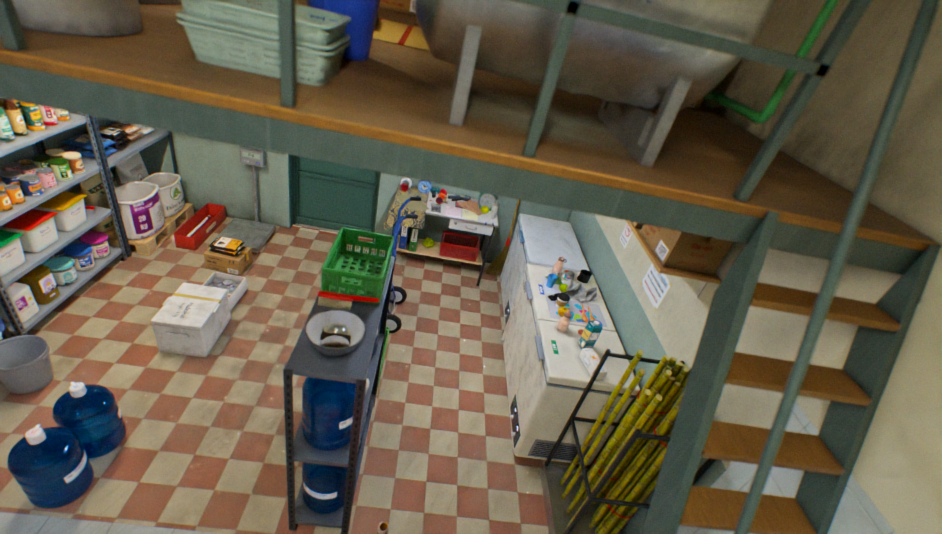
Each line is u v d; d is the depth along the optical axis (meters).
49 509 2.328
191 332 3.154
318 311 2.049
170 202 4.345
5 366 2.809
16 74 1.084
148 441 2.719
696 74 1.236
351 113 1.208
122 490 2.471
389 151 1.193
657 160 1.468
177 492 2.521
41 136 2.913
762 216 1.303
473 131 1.306
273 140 1.176
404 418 3.233
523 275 3.704
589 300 3.388
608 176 1.233
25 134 2.860
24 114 2.882
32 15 1.201
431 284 4.627
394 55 1.987
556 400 2.761
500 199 4.732
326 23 1.490
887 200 1.541
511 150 1.235
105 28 1.298
